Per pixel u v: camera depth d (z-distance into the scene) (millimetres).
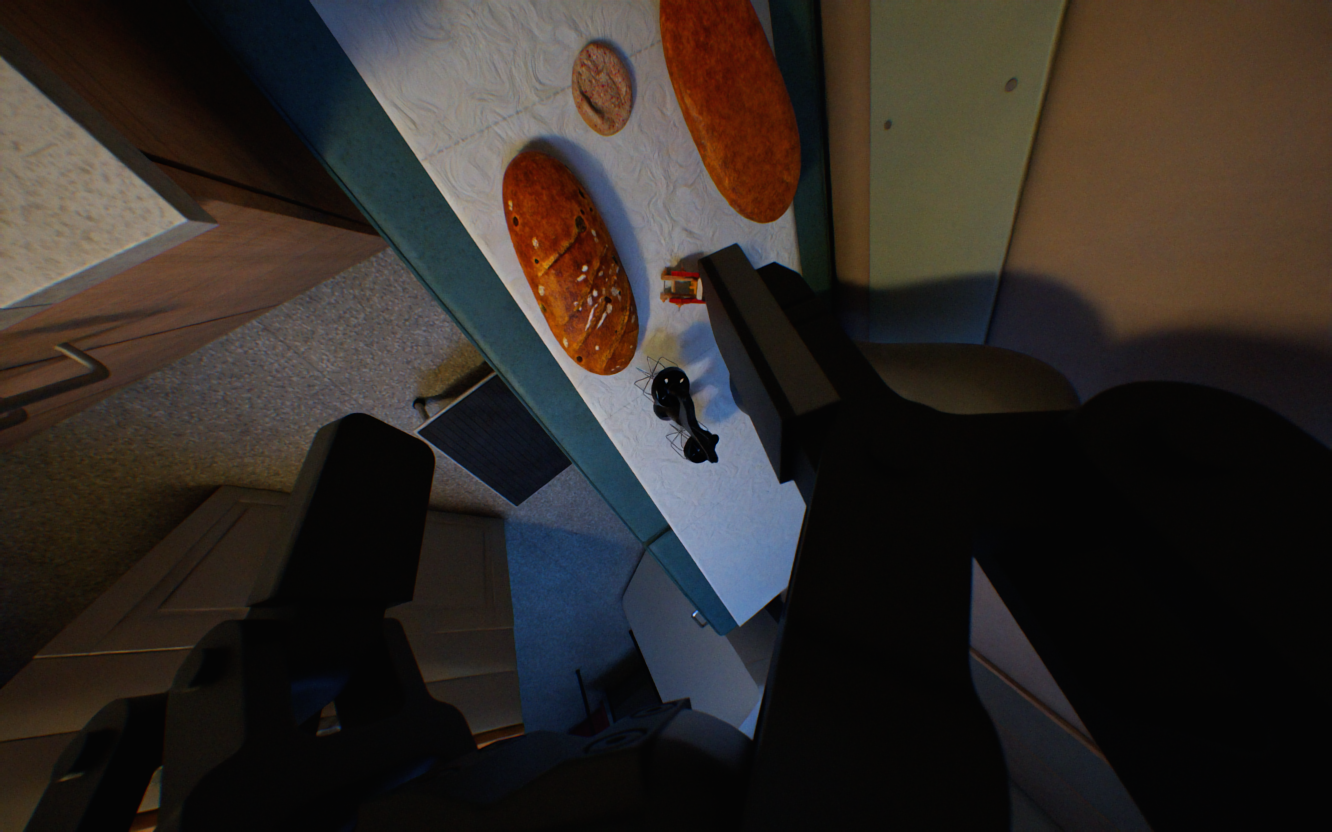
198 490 911
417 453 81
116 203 173
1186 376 396
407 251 378
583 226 400
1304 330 320
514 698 805
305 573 53
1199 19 278
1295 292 312
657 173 455
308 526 56
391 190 351
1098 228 386
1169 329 386
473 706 751
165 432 835
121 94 209
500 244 412
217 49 455
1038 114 368
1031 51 347
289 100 299
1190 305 365
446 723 56
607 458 626
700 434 559
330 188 525
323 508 59
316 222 380
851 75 491
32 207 163
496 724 742
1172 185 332
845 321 762
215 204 236
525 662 1828
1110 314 417
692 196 488
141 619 626
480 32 330
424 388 1044
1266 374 351
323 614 55
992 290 493
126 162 171
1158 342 399
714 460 570
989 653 1059
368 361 953
